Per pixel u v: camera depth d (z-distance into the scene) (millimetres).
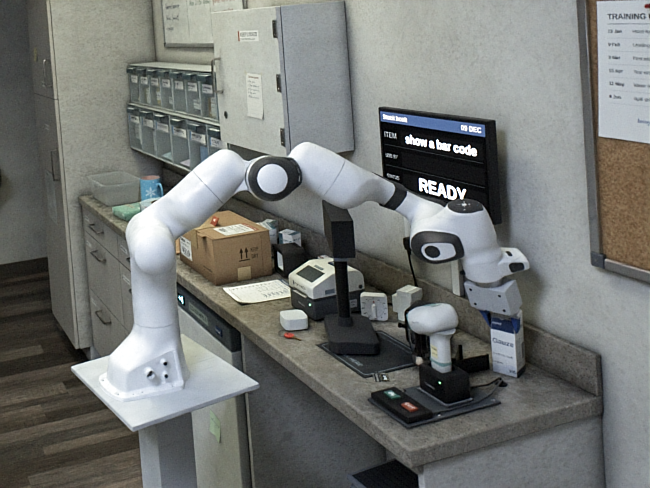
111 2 3899
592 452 1583
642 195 1446
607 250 1528
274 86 2310
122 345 1786
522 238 1750
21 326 4485
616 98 1476
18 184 5419
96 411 3422
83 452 3100
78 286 3869
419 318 1611
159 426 1749
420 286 2080
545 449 1547
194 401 1667
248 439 2266
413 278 2096
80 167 3864
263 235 2454
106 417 3362
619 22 1458
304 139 2295
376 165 2252
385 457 2335
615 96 1478
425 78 2015
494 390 1616
